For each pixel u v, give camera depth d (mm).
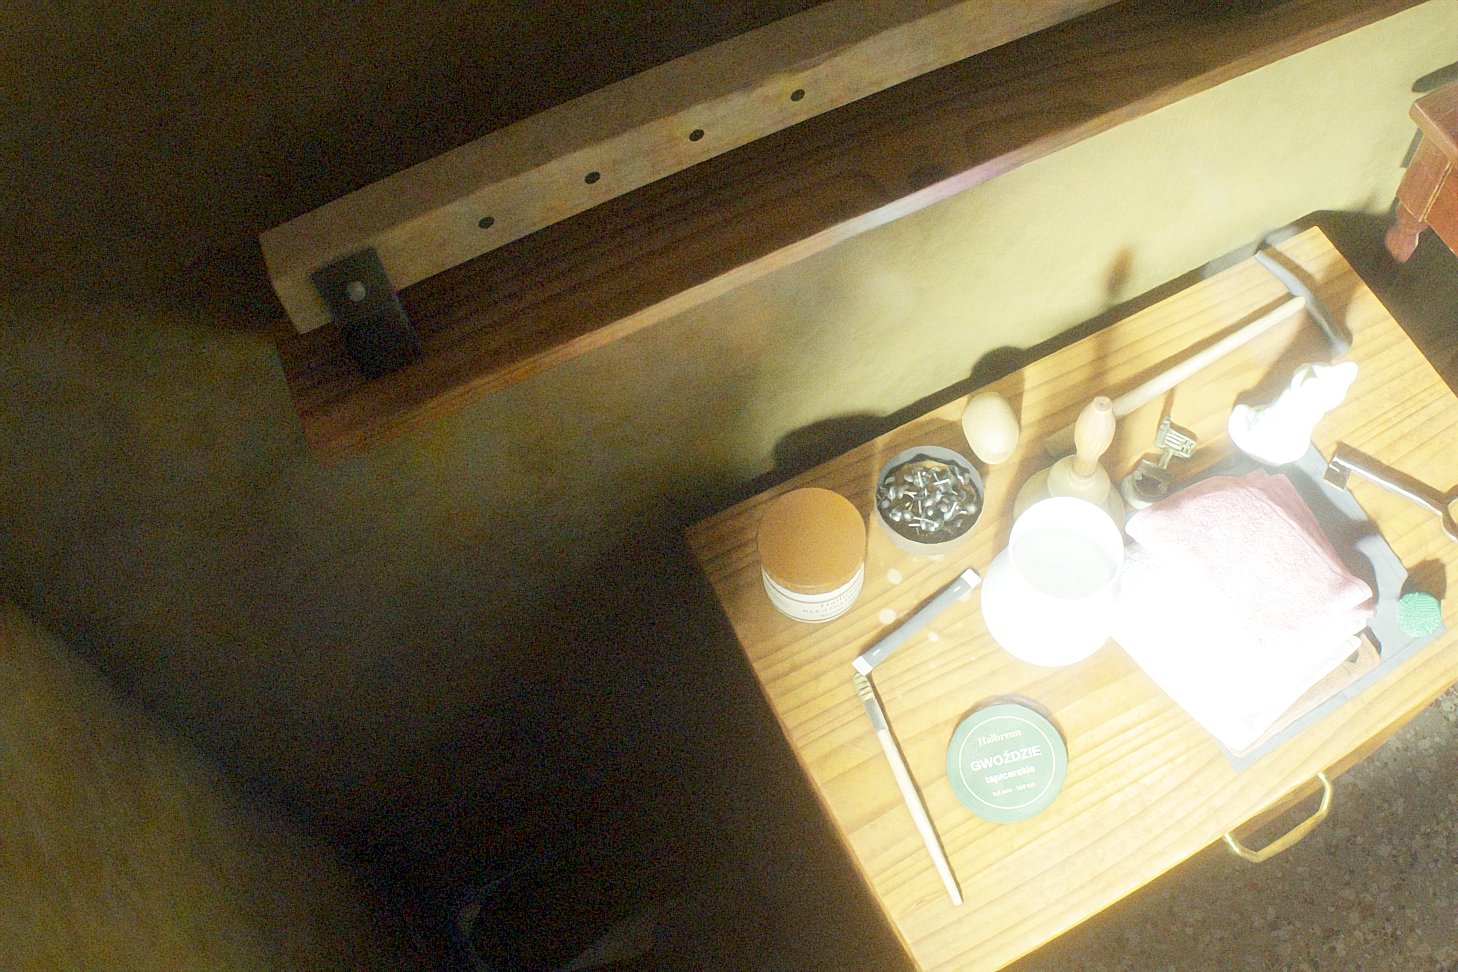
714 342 849
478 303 634
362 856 1250
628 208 663
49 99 466
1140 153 928
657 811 1353
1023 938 828
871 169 676
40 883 552
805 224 658
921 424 1026
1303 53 930
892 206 670
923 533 969
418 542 857
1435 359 1571
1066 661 882
